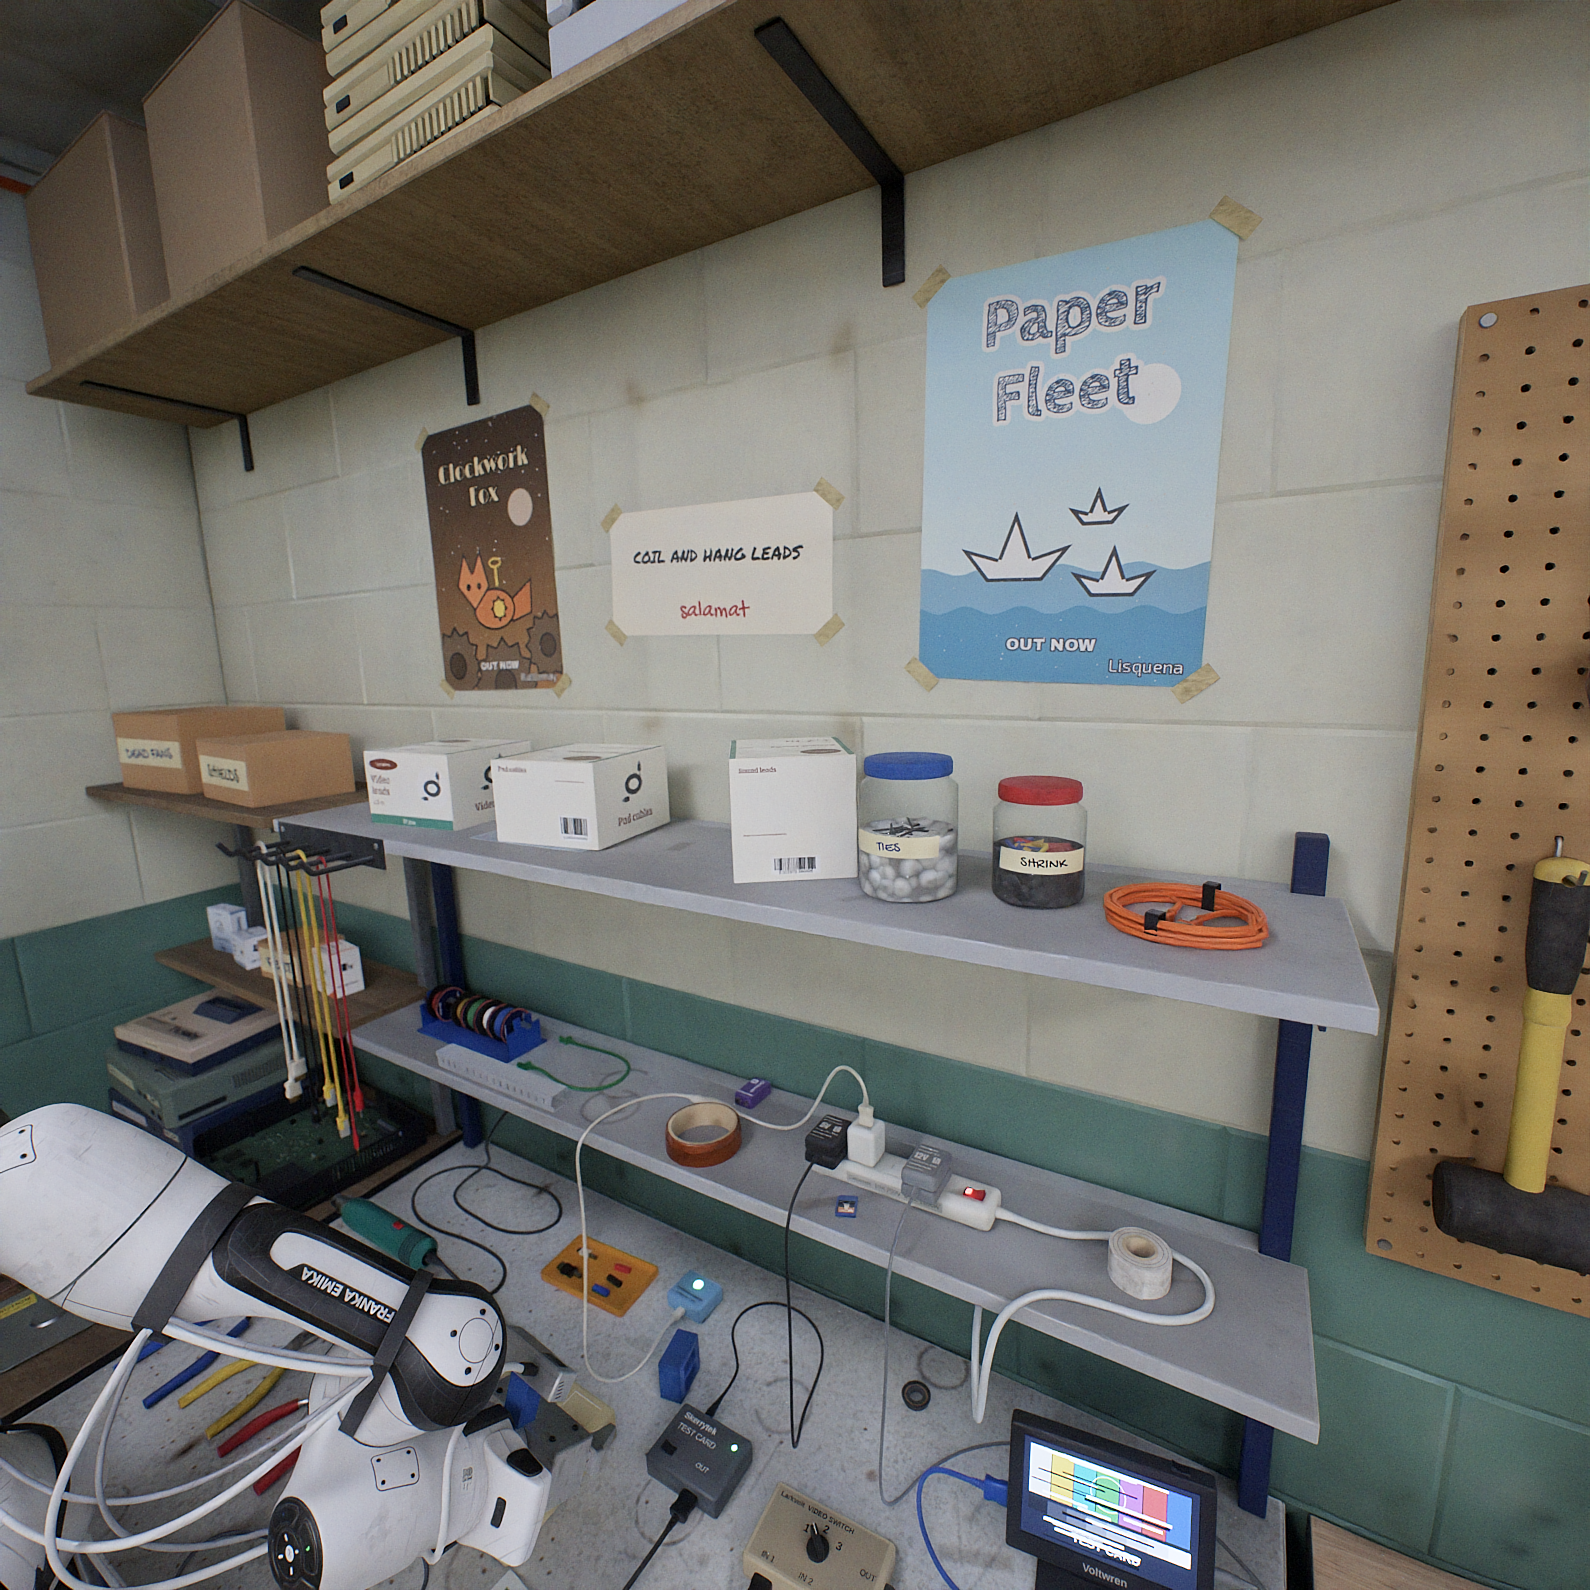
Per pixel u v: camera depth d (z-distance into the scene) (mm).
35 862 1420
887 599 858
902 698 867
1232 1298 680
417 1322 616
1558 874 557
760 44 598
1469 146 566
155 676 1560
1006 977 857
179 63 959
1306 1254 743
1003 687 808
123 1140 581
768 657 948
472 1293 659
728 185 781
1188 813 736
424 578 1259
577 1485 725
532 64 745
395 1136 1359
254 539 1511
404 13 755
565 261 923
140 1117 1431
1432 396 599
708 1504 780
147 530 1534
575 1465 721
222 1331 1022
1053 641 773
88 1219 543
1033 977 840
